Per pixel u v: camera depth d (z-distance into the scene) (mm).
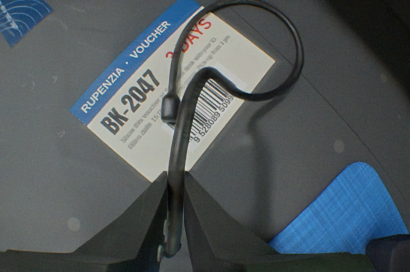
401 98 282
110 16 257
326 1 294
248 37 269
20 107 230
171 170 112
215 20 268
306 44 276
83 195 223
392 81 284
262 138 250
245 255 71
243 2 273
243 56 263
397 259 196
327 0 295
